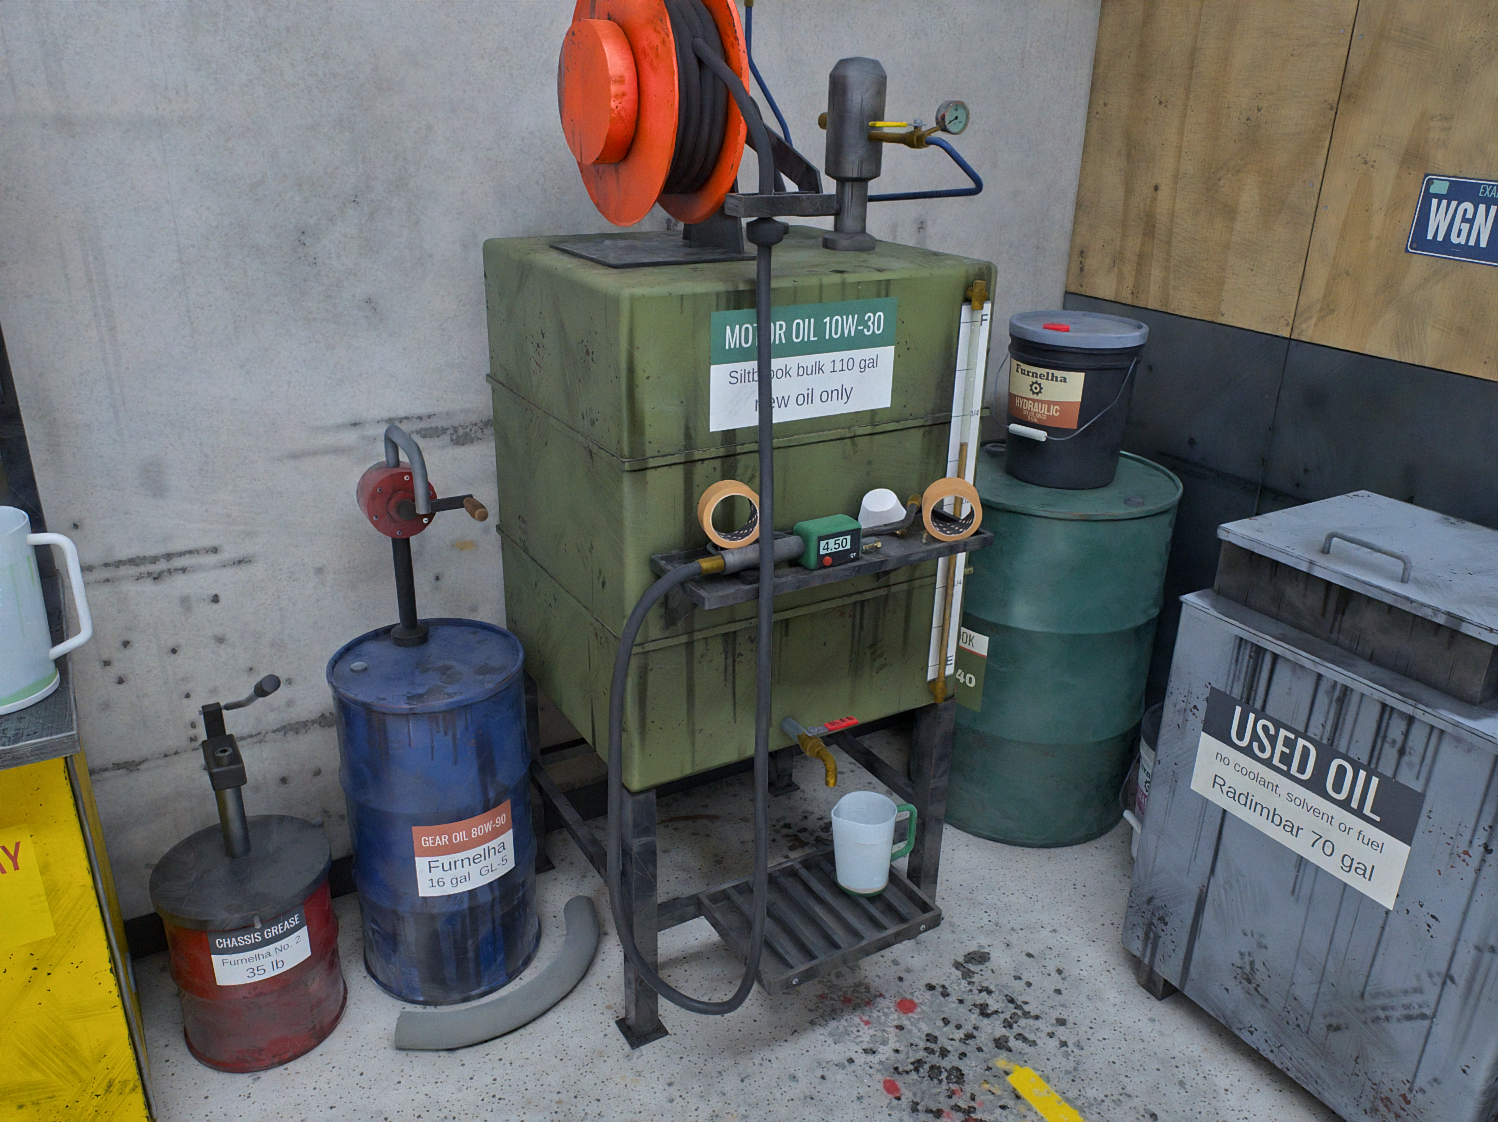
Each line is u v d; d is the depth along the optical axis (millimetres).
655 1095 2109
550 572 2166
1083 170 2991
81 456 2033
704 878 2689
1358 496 2252
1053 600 2579
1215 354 2746
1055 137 2918
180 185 1969
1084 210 3011
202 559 2198
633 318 1700
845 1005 2327
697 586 1746
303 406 2198
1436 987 1813
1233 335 2695
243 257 2057
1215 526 2833
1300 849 1984
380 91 2079
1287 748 1970
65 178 1882
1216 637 2058
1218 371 2747
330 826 2531
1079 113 2931
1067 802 2785
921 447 2079
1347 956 1942
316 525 2289
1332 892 1945
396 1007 2294
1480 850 1713
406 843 2153
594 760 2842
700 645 1974
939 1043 2239
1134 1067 2195
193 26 1901
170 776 2310
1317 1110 2112
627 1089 2120
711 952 2460
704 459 1849
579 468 1943
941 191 2068
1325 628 1944
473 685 2134
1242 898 2112
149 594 2171
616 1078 2143
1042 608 2590
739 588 1742
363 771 2121
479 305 2306
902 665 2248
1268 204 2559
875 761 2620
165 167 1949
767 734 1817
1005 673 2680
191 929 2014
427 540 2420
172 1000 2297
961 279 1994
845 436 1976
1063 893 2669
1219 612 2050
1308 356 2541
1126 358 2561
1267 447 2673
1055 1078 2166
